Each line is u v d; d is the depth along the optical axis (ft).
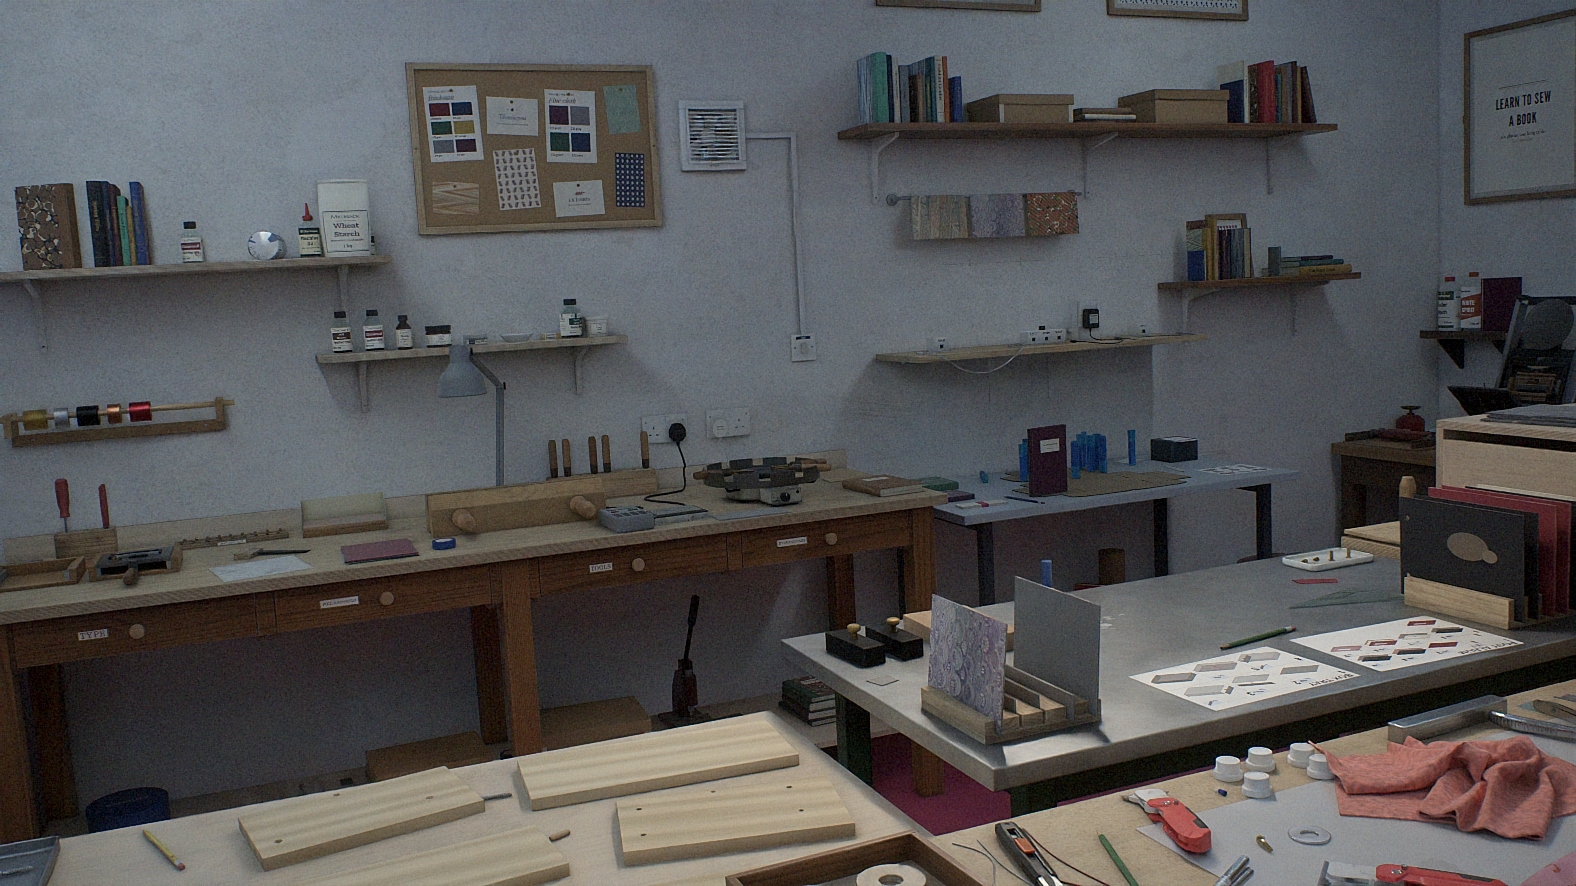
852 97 13.427
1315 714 5.686
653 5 12.539
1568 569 6.540
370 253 11.246
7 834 9.072
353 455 11.844
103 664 11.190
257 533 11.144
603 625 12.903
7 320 10.679
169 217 11.082
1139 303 15.043
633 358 12.778
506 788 6.173
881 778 12.506
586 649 12.857
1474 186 16.182
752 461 12.514
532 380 12.415
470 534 10.887
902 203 13.755
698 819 5.546
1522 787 4.748
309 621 9.754
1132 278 14.974
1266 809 4.753
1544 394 14.504
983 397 14.348
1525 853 4.270
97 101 10.790
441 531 10.788
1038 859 4.369
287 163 11.407
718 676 13.427
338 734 12.010
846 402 13.710
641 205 12.629
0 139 10.542
